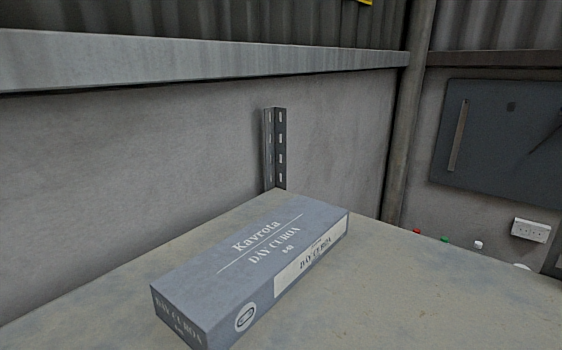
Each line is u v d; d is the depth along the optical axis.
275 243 0.425
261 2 0.637
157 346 0.328
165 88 0.482
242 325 0.334
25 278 0.389
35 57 0.309
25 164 0.362
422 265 0.454
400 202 1.545
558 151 1.133
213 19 0.526
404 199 1.604
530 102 1.143
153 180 0.503
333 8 0.826
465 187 1.378
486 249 1.418
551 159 1.153
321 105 0.884
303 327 0.350
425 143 1.450
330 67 0.781
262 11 0.645
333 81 0.908
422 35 1.236
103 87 0.433
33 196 0.375
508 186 1.270
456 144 1.320
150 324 0.355
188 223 0.585
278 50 0.604
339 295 0.397
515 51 1.104
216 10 0.551
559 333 0.340
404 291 0.403
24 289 0.391
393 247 0.497
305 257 0.422
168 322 0.347
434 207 1.515
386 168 1.564
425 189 1.517
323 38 0.851
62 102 0.377
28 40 0.302
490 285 0.413
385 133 1.417
